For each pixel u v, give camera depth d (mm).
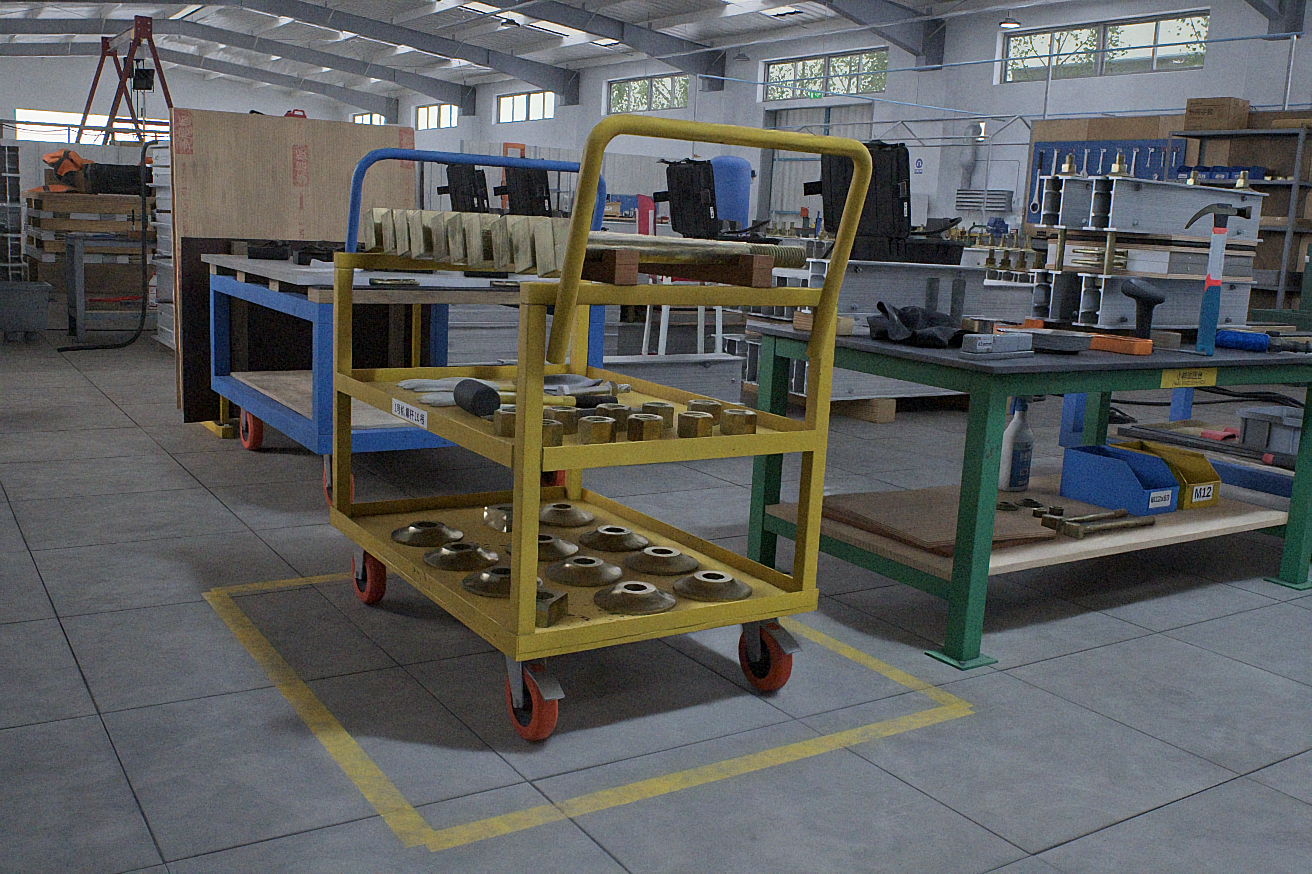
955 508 2752
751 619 2009
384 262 2404
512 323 5685
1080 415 3718
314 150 4380
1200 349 2630
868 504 2747
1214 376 2600
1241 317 3043
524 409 1711
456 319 5562
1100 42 16988
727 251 1901
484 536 2403
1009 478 3077
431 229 2106
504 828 1597
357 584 2511
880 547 2483
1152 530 2754
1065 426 3734
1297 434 3403
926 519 2630
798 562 2071
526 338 1693
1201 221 2878
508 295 3230
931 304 2677
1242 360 2601
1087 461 3000
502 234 1872
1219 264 2594
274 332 4196
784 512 2741
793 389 5178
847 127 21744
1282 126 9444
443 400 2215
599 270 1781
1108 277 2704
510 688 1891
